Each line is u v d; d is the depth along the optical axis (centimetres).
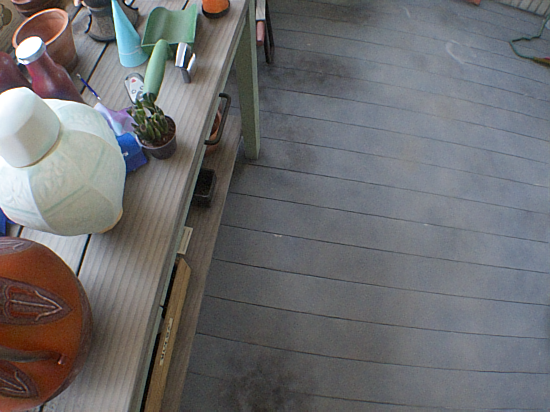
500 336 124.7
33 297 30.9
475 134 162.1
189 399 116.7
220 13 67.8
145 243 50.4
